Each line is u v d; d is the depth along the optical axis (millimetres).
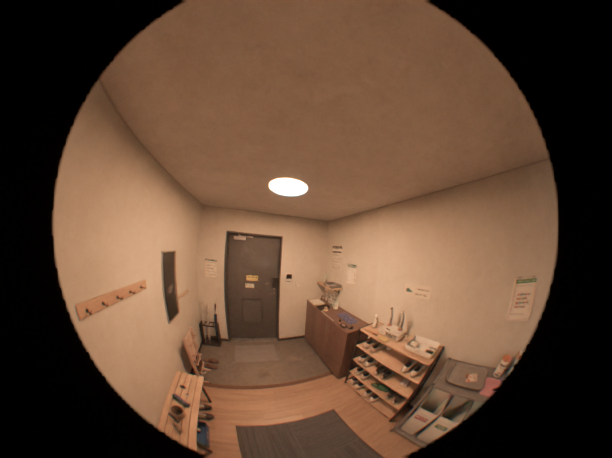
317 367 1404
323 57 215
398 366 658
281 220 2421
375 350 967
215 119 440
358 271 1817
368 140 571
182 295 1163
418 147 515
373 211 1704
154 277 688
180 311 1040
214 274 1879
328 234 2710
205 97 310
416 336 766
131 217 445
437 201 912
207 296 1769
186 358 777
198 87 253
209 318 1701
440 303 722
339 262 2259
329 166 859
